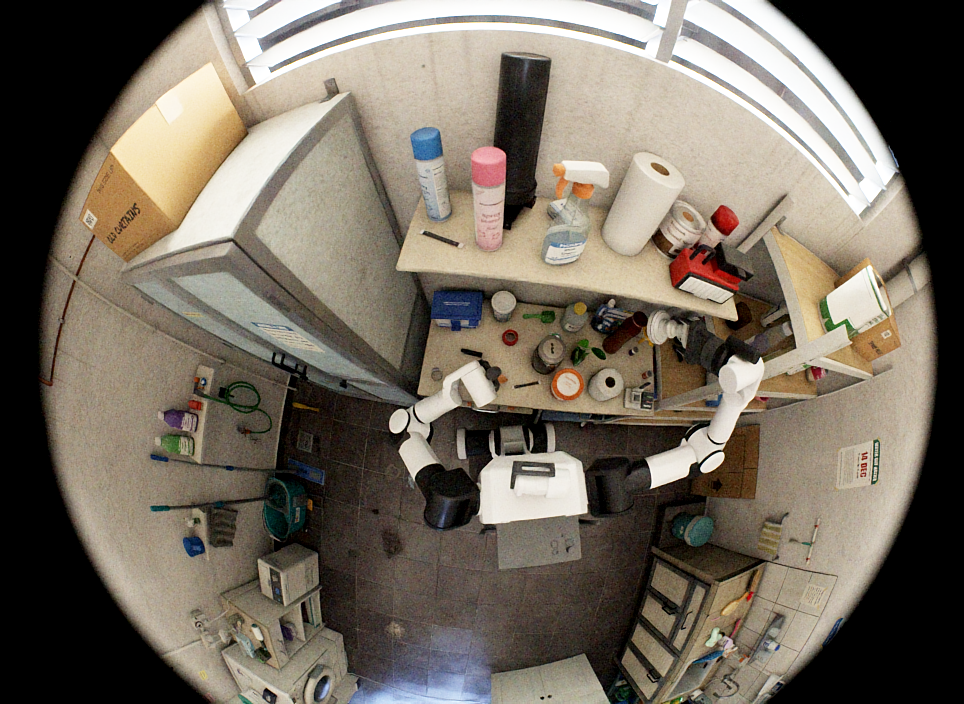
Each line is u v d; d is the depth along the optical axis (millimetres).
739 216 504
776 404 931
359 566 1521
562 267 584
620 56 254
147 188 150
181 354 846
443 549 1595
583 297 1111
